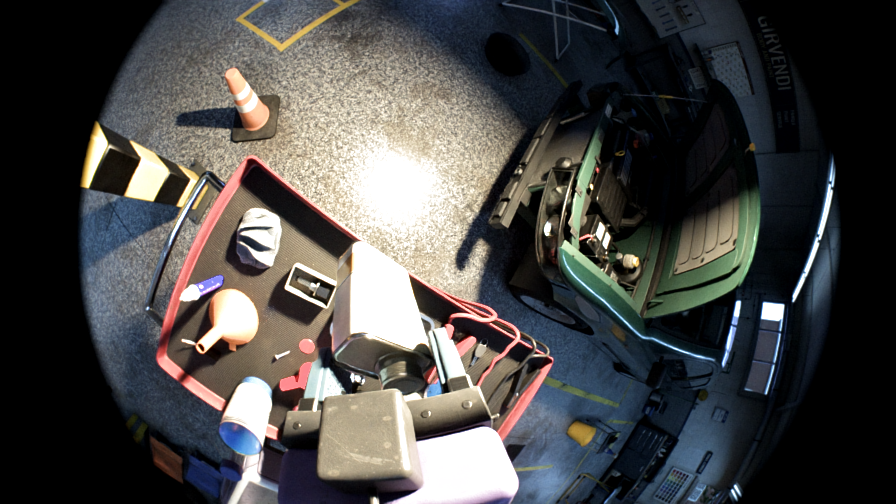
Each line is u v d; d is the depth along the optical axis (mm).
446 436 78
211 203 867
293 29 964
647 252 1234
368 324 133
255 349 367
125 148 226
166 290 707
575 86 1389
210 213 302
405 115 1357
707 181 825
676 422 3314
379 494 52
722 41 1456
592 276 933
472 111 1567
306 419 80
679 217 1058
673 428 3271
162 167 442
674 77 2678
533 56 1858
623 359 1560
